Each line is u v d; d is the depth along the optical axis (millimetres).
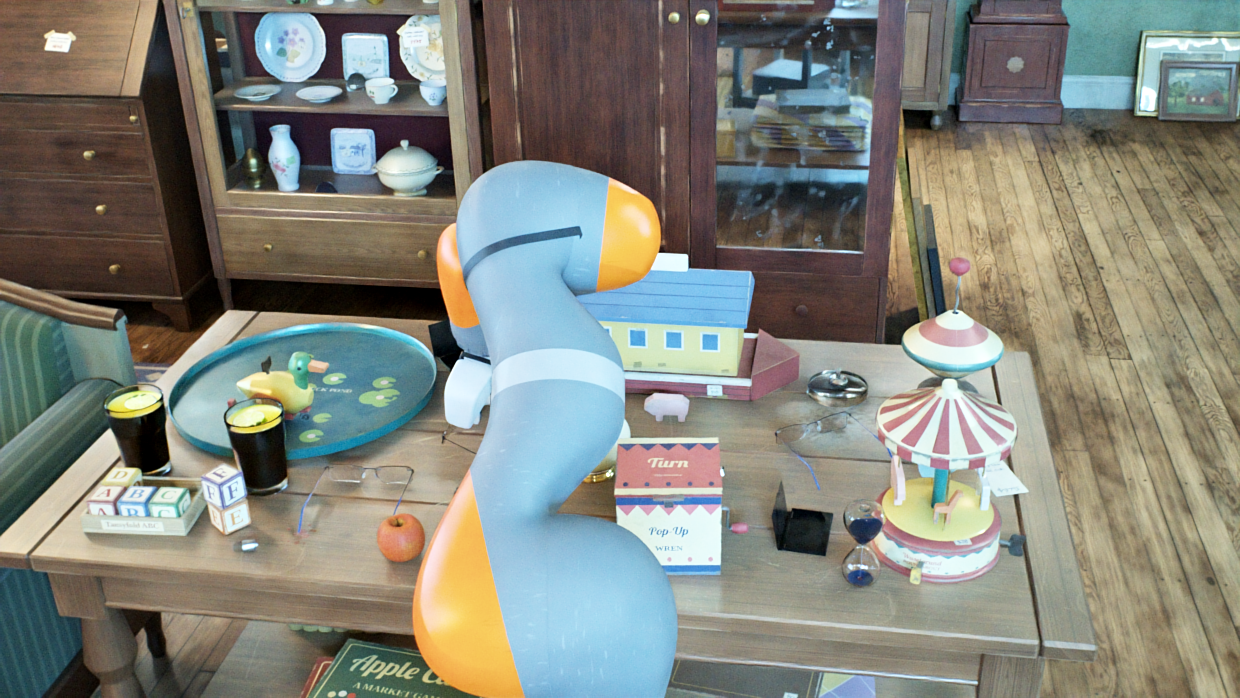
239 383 2076
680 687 2105
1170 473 3264
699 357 2128
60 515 1877
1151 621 2761
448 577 1163
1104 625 2753
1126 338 3924
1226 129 5661
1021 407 2091
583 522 1196
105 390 2401
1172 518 3092
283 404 2049
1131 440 3407
